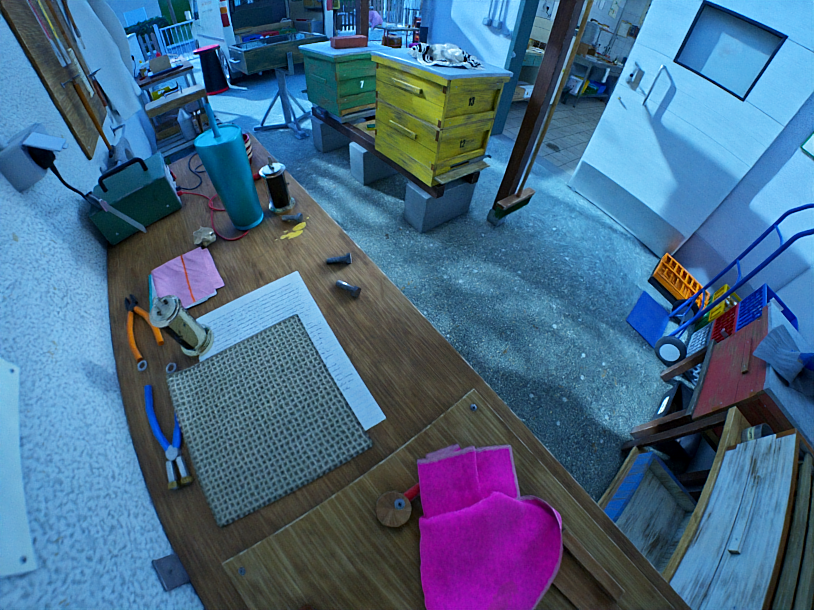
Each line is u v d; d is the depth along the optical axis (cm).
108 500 20.9
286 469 32.6
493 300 155.3
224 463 32.0
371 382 40.4
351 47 157.9
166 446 31.3
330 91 171.9
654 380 131.9
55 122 38.4
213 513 28.2
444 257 170.1
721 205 134.2
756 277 129.2
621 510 77.7
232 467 31.9
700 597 28.3
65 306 30.1
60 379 23.4
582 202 219.2
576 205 215.3
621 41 385.7
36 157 24.6
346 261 52.2
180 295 44.6
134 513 23.4
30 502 12.0
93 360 32.2
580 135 313.1
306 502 30.9
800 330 81.9
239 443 33.7
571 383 130.5
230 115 285.6
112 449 26.7
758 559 24.5
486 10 187.5
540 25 263.1
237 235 54.7
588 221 204.7
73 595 10.3
